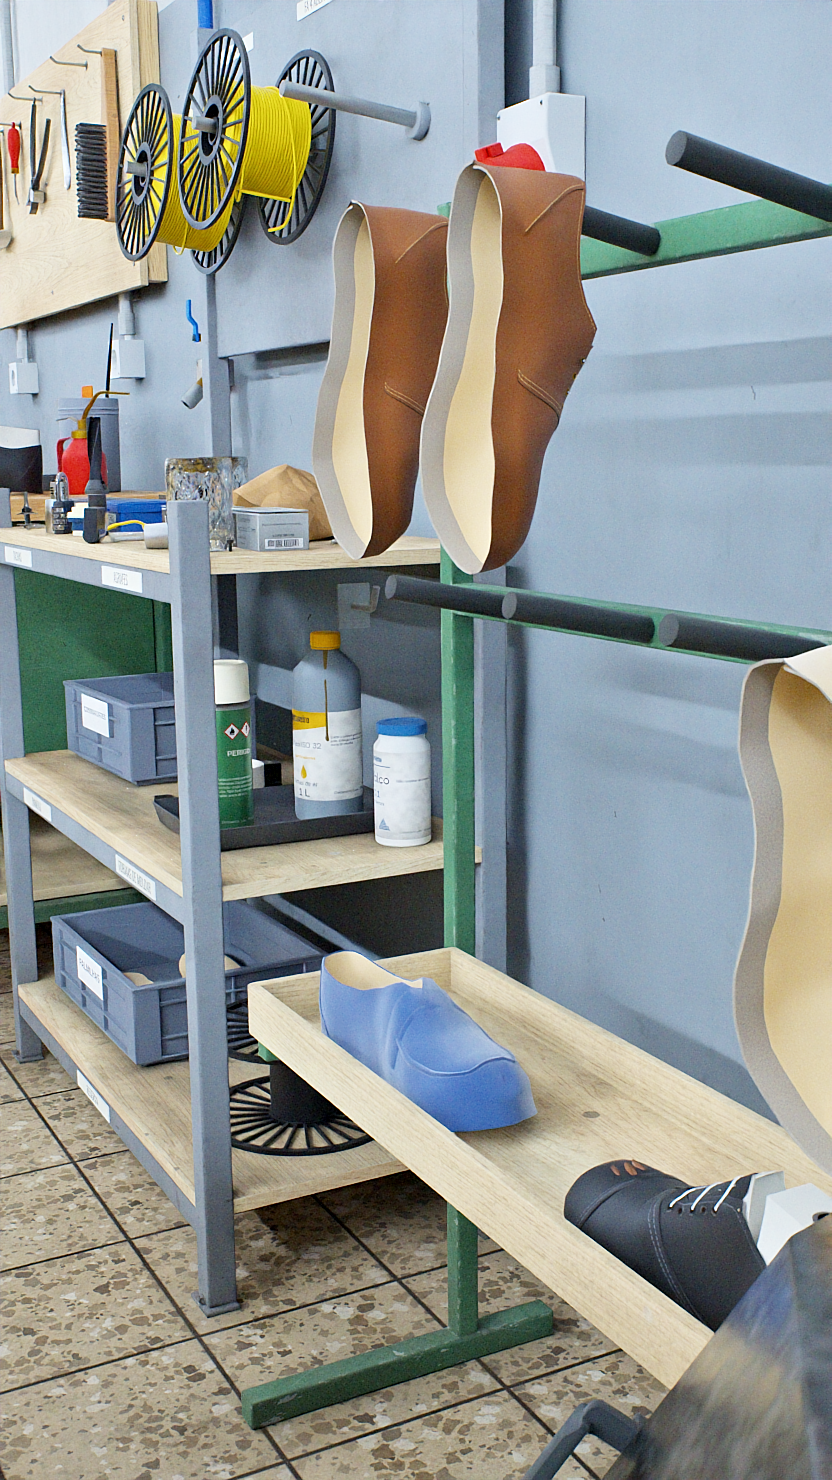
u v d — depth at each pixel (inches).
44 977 100.69
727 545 60.47
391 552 69.28
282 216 83.64
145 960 100.79
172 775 88.99
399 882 88.66
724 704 61.54
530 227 43.83
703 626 40.39
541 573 72.44
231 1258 70.74
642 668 66.14
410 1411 63.21
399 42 74.75
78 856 118.44
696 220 45.67
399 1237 77.20
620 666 67.55
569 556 70.24
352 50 79.10
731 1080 63.40
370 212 50.60
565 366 45.44
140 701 99.29
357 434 54.53
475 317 46.46
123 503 83.72
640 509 65.21
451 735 61.81
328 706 77.15
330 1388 63.46
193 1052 69.09
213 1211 69.95
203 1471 59.65
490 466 47.83
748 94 57.04
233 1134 76.94
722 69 58.16
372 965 56.79
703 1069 64.99
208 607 65.56
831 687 31.30
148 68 109.85
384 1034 51.87
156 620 110.06
